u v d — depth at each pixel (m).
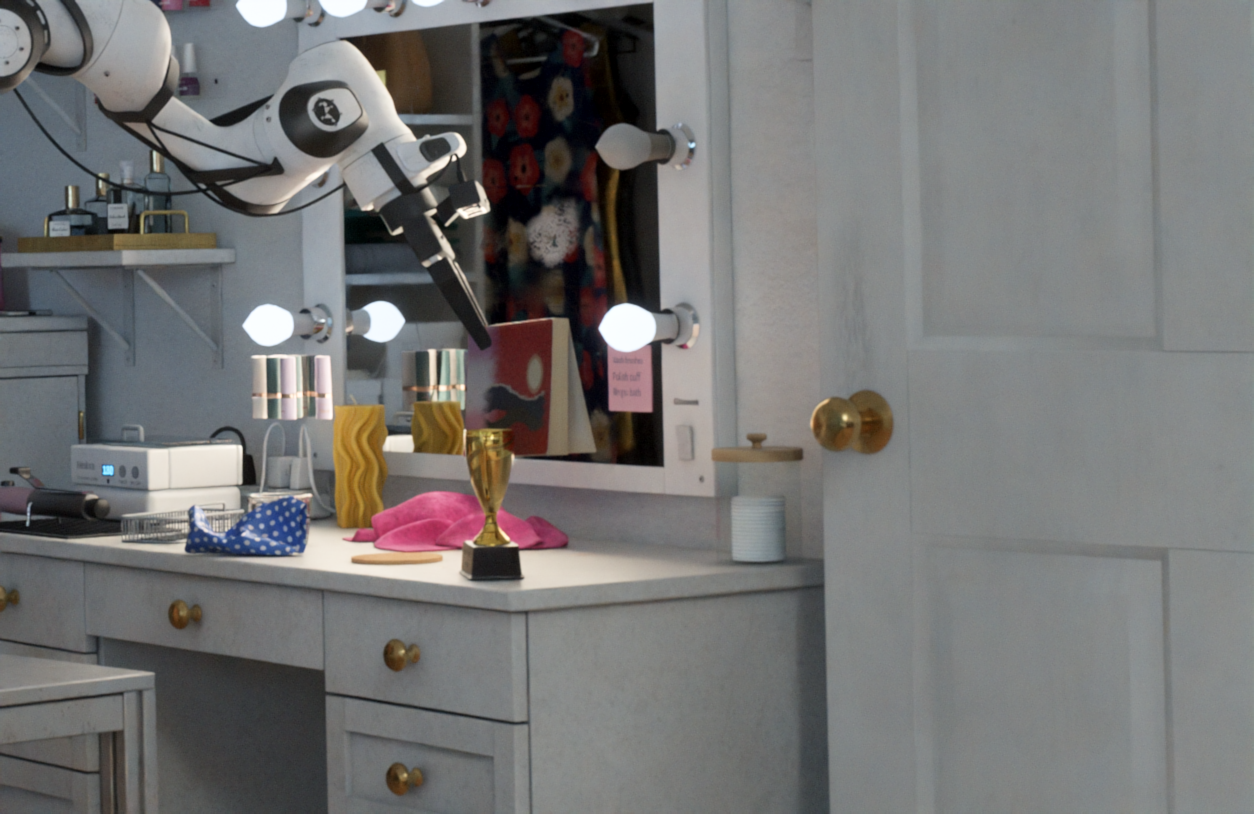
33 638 4.342
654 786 3.612
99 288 5.098
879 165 3.489
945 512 3.431
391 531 4.057
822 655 3.735
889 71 3.478
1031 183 3.353
